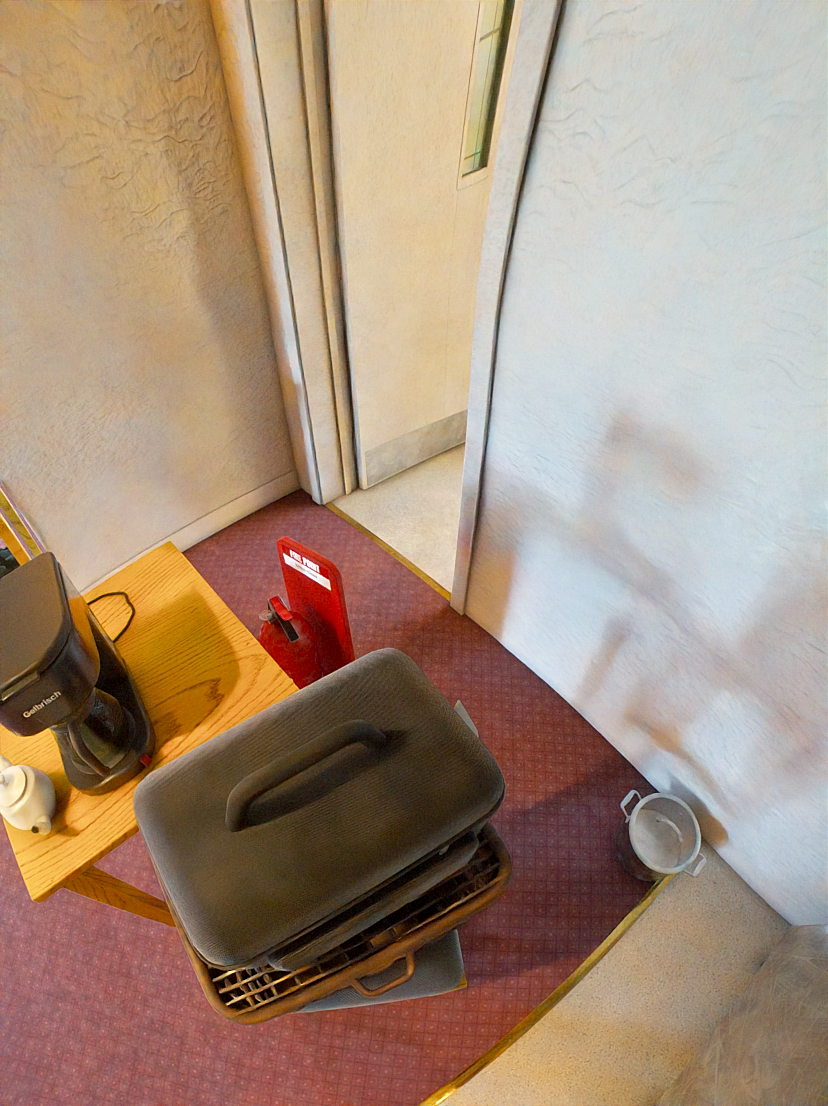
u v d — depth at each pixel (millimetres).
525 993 1230
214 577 2073
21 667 536
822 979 890
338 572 1194
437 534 2103
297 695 407
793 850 1080
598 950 1260
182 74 1130
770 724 967
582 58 662
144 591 1023
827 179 561
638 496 954
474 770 364
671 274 663
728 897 1278
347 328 1581
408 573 1996
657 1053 1096
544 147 716
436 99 1272
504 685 1710
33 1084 1152
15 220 1087
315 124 1149
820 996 862
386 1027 1219
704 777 1259
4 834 1556
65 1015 1247
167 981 1304
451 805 355
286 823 351
